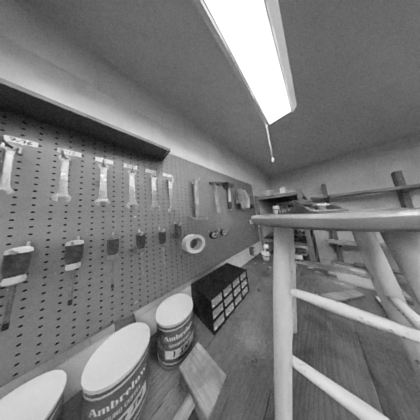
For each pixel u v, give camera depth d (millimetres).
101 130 331
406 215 114
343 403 161
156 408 246
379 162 1177
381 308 456
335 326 397
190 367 281
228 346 354
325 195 1285
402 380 266
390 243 156
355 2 351
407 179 1064
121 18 356
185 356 327
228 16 260
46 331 253
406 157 1069
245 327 411
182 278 505
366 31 411
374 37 426
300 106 692
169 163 552
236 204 964
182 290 519
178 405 249
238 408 240
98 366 239
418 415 221
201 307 445
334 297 510
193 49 431
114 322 331
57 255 279
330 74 536
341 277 655
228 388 269
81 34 382
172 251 492
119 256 363
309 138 1007
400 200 1076
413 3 359
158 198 485
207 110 684
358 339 354
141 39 400
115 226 368
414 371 234
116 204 379
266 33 288
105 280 332
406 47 458
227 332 397
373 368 289
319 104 686
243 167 1249
